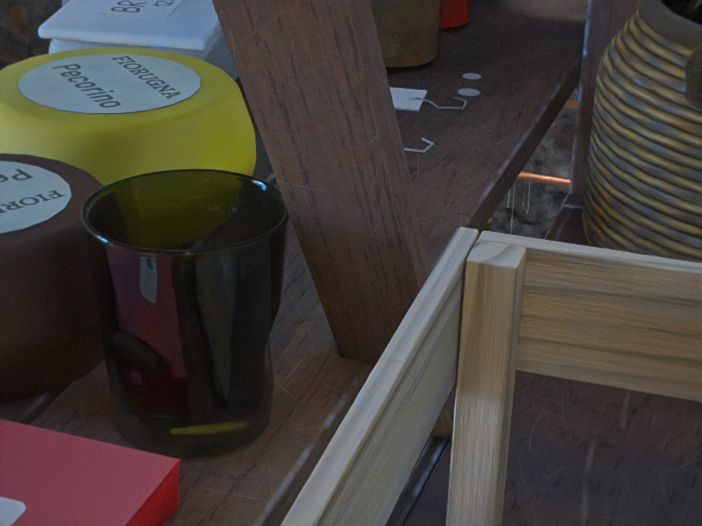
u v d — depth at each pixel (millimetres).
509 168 985
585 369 543
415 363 469
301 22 514
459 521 563
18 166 748
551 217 3389
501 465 553
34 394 698
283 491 641
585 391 839
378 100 550
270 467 653
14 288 666
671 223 805
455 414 545
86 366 713
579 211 1062
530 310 540
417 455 495
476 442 547
